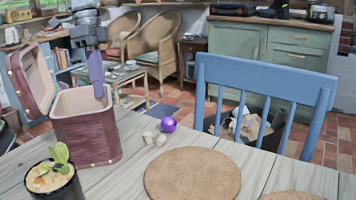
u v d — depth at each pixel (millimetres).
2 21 1862
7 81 1992
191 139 578
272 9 1896
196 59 681
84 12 505
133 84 2853
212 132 1152
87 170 479
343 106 2141
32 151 537
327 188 397
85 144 462
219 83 654
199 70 676
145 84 2225
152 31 2891
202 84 686
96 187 434
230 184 418
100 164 489
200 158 492
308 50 1726
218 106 672
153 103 2499
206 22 2653
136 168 486
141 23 3175
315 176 430
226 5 1989
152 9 2986
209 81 672
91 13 513
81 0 499
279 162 481
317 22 1699
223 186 415
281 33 1798
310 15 1728
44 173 252
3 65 1913
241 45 2041
